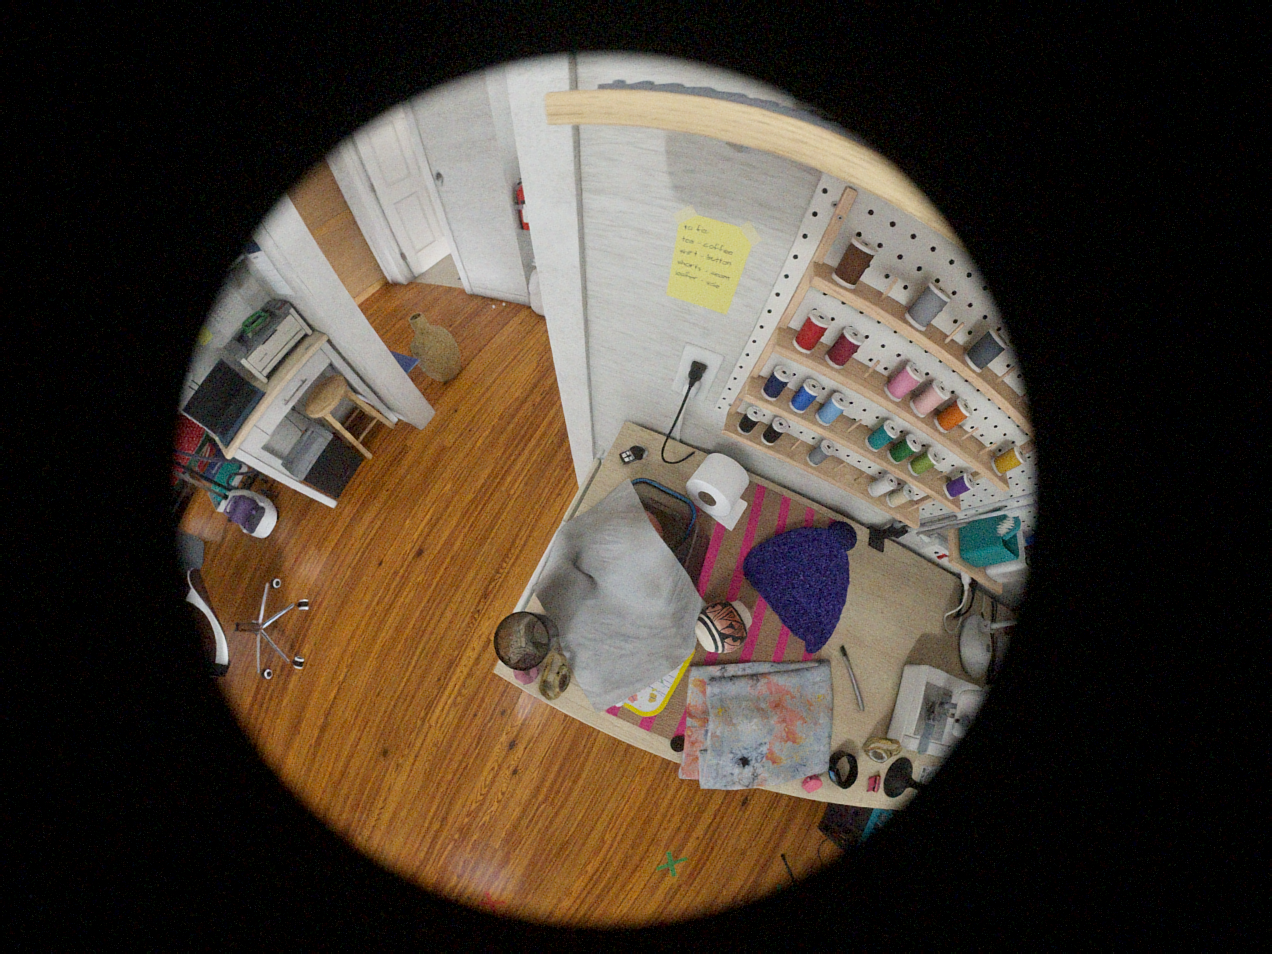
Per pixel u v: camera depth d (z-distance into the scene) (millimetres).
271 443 1295
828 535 526
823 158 75
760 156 187
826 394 369
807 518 573
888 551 542
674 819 911
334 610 1248
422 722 1066
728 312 364
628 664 462
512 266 1901
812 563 507
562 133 220
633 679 451
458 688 1142
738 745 393
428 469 1587
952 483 312
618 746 1058
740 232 266
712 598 512
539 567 620
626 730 427
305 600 1229
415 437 1679
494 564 1377
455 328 2103
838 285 212
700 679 451
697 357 451
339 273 2017
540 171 269
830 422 360
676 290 370
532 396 1792
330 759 925
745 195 228
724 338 403
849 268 197
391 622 1246
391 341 2084
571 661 473
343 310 934
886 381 287
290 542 1388
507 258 1848
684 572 464
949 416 242
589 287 426
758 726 402
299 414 1421
